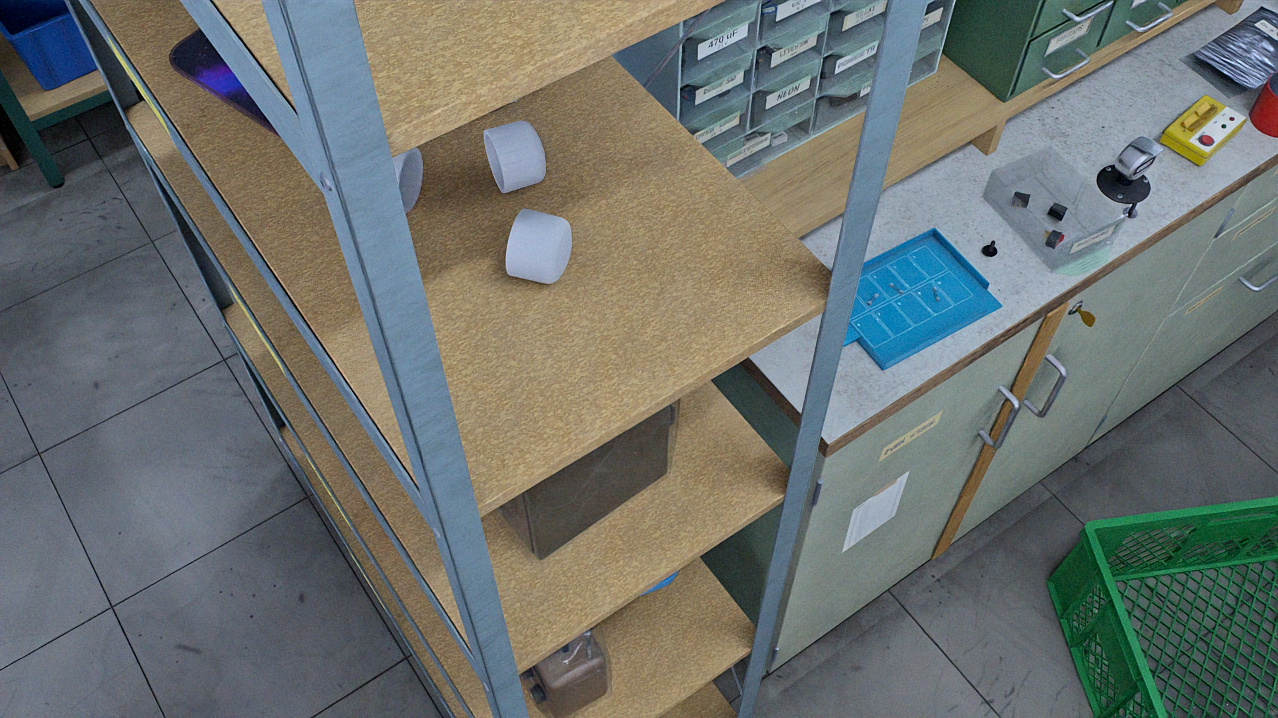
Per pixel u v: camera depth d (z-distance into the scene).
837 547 1.738
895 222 1.568
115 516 2.306
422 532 1.235
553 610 1.186
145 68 1.140
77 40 2.623
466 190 1.049
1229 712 2.083
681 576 1.692
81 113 2.938
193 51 1.147
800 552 1.649
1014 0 1.469
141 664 2.137
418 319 0.663
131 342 2.542
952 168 1.623
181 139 1.087
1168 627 2.165
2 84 2.533
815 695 2.102
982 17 1.529
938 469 1.769
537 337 0.958
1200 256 1.808
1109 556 2.133
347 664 2.135
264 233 1.021
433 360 0.699
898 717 2.079
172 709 2.090
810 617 1.939
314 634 2.168
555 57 0.588
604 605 1.188
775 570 1.420
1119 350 1.918
